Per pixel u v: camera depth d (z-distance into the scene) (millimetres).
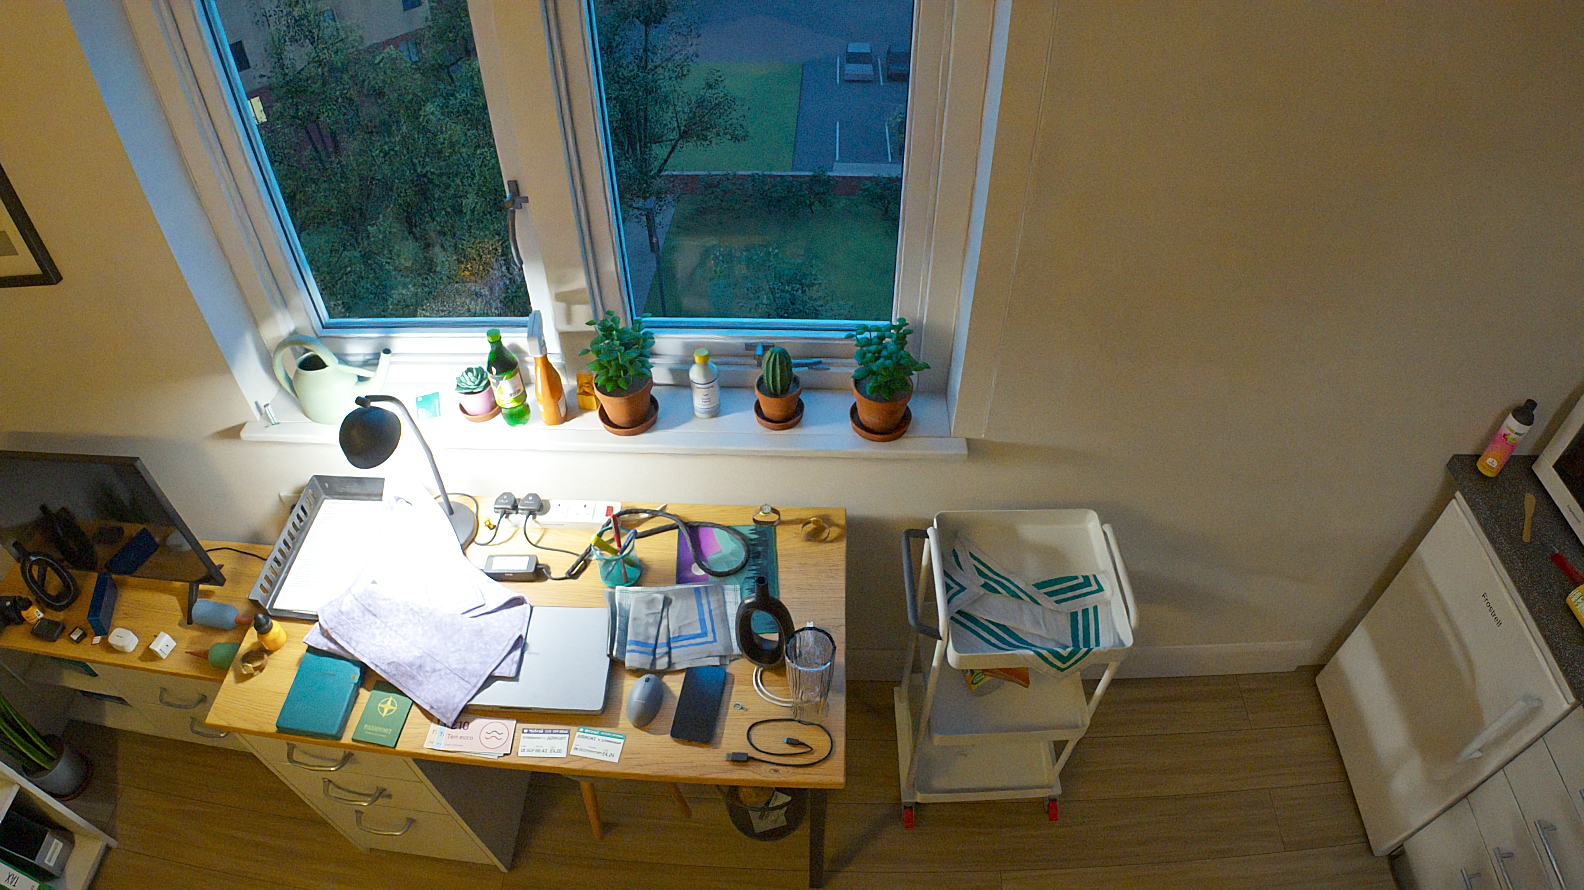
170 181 1381
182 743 2064
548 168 1450
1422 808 1679
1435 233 1313
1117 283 1427
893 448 1664
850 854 1953
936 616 1981
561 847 1945
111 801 1912
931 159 1463
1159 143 1243
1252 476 1749
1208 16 1099
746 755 1381
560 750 1383
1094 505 1822
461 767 1655
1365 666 1984
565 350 1736
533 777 2079
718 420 1719
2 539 1753
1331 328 1469
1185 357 1532
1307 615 2123
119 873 1771
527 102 1362
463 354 1783
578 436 1683
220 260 1554
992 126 1273
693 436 1685
